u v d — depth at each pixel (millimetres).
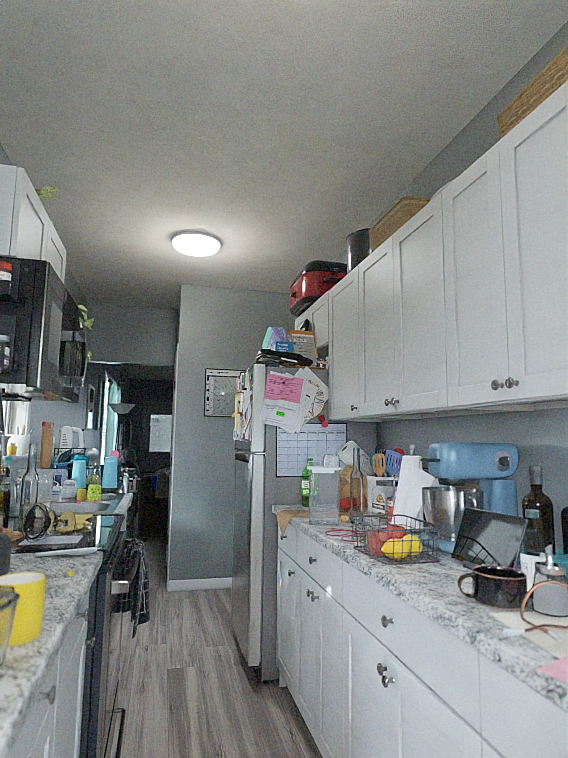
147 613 2119
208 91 1990
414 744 1188
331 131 2236
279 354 2811
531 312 1288
